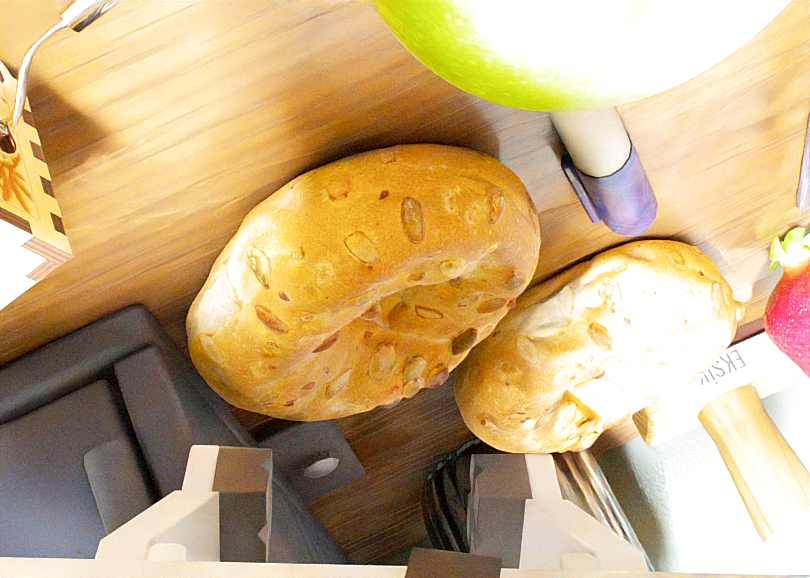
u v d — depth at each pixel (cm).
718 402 48.4
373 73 29.0
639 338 39.2
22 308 30.9
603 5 18.6
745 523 53.7
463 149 31.9
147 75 26.3
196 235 31.3
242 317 31.4
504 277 32.9
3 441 31.5
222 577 20.5
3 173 22.2
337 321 31.1
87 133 27.0
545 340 39.3
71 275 30.7
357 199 29.9
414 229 29.9
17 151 23.0
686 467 55.0
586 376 39.7
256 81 27.7
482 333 35.4
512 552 24.8
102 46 25.2
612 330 39.0
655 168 37.3
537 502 24.2
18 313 31.0
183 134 28.2
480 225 30.8
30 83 25.2
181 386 32.2
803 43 35.0
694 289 39.8
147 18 25.0
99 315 32.4
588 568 22.3
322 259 29.8
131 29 25.1
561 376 39.4
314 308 30.4
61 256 22.4
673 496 54.6
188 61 26.4
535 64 19.4
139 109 27.0
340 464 44.3
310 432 41.4
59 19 22.0
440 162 30.8
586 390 43.8
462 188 30.8
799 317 43.0
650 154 36.6
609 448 54.8
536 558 24.3
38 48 22.4
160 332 32.7
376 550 53.8
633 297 39.0
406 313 34.8
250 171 30.1
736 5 20.0
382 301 35.0
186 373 34.1
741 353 48.7
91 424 31.3
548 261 39.3
